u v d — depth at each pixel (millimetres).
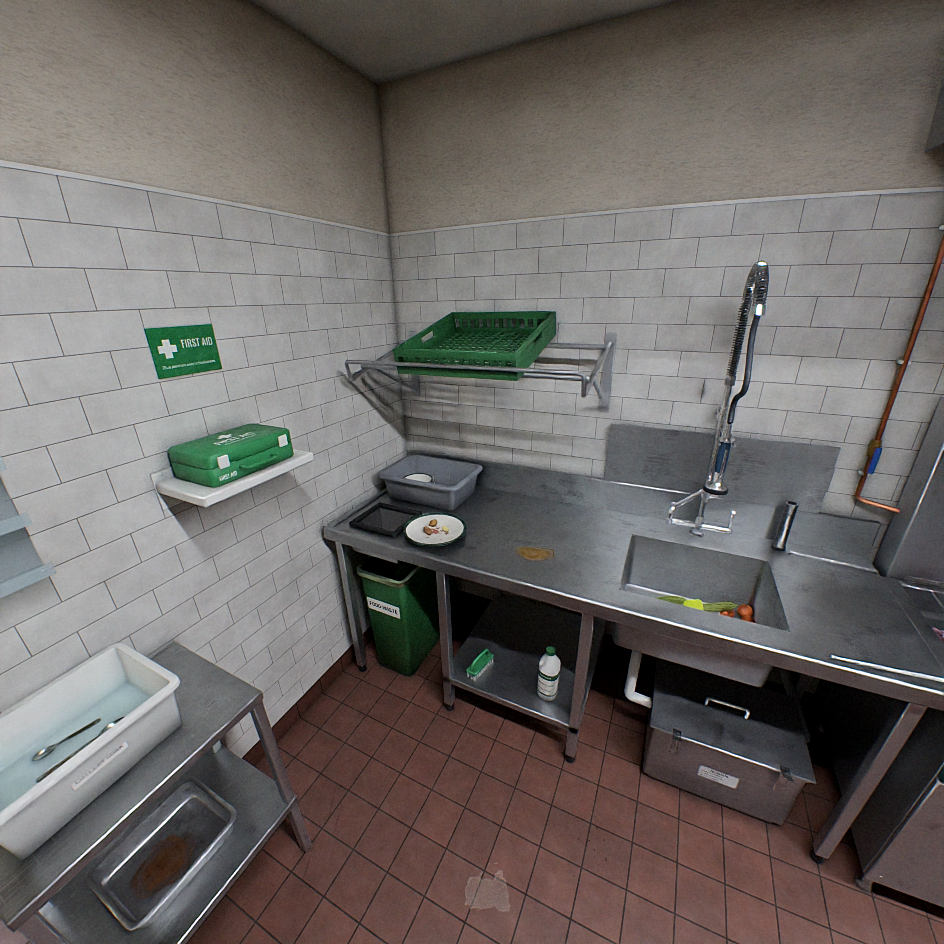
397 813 1528
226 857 1160
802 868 1320
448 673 1829
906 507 1364
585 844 1422
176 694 1116
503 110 1564
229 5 1146
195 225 1179
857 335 1341
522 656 1945
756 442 1558
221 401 1342
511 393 1973
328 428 1800
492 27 1367
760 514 1643
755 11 1170
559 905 1268
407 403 2263
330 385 1771
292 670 1820
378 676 2120
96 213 968
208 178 1191
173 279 1152
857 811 1200
